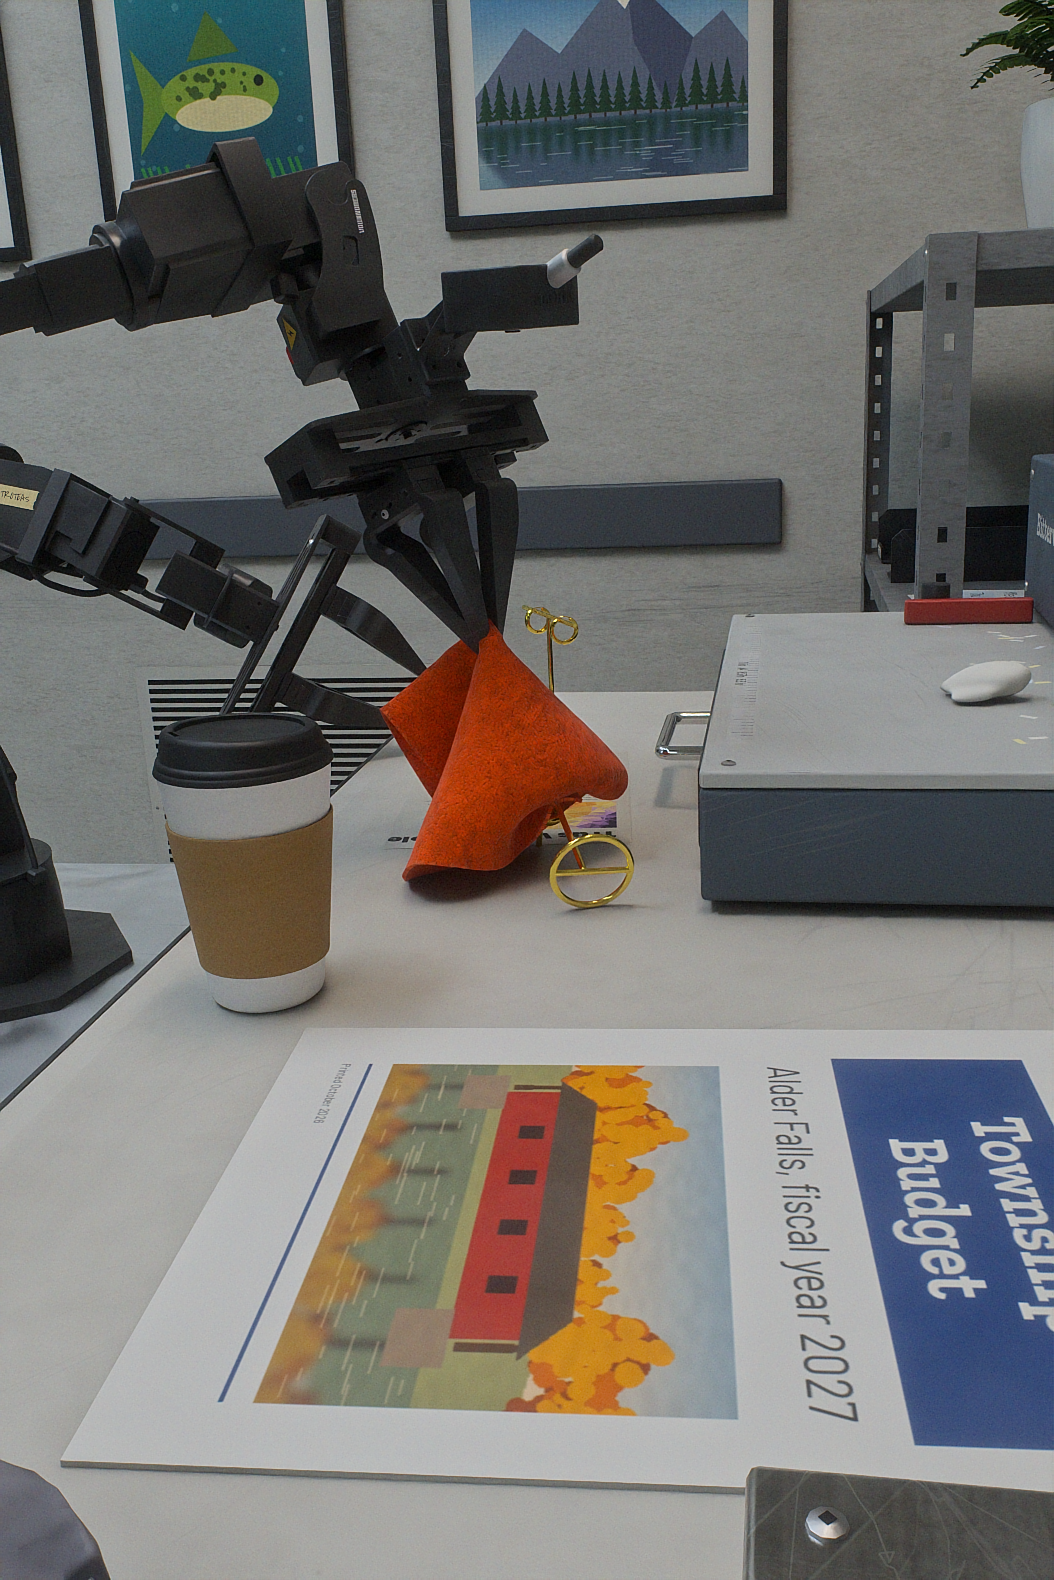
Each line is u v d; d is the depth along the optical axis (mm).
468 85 2089
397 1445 313
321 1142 439
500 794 637
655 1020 515
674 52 2029
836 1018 510
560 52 2055
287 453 616
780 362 2135
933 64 1988
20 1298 373
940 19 1971
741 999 529
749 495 2180
